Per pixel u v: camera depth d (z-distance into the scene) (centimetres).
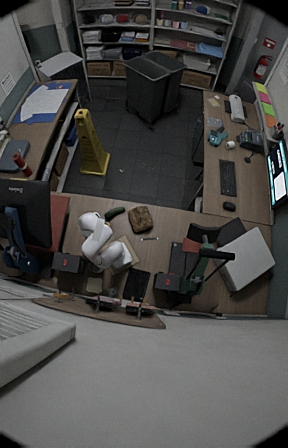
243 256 136.5
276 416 12.0
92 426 12.0
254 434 9.9
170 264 146.9
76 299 107.0
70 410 13.9
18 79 168.0
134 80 217.1
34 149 173.2
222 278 147.5
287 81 122.3
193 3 165.1
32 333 25.3
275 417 11.8
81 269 131.9
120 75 297.6
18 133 178.6
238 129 181.9
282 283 128.7
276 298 131.6
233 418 13.7
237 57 235.9
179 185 258.9
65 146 239.9
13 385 14.8
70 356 29.1
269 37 179.9
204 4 162.4
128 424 13.3
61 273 147.1
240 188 165.6
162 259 150.8
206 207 160.8
